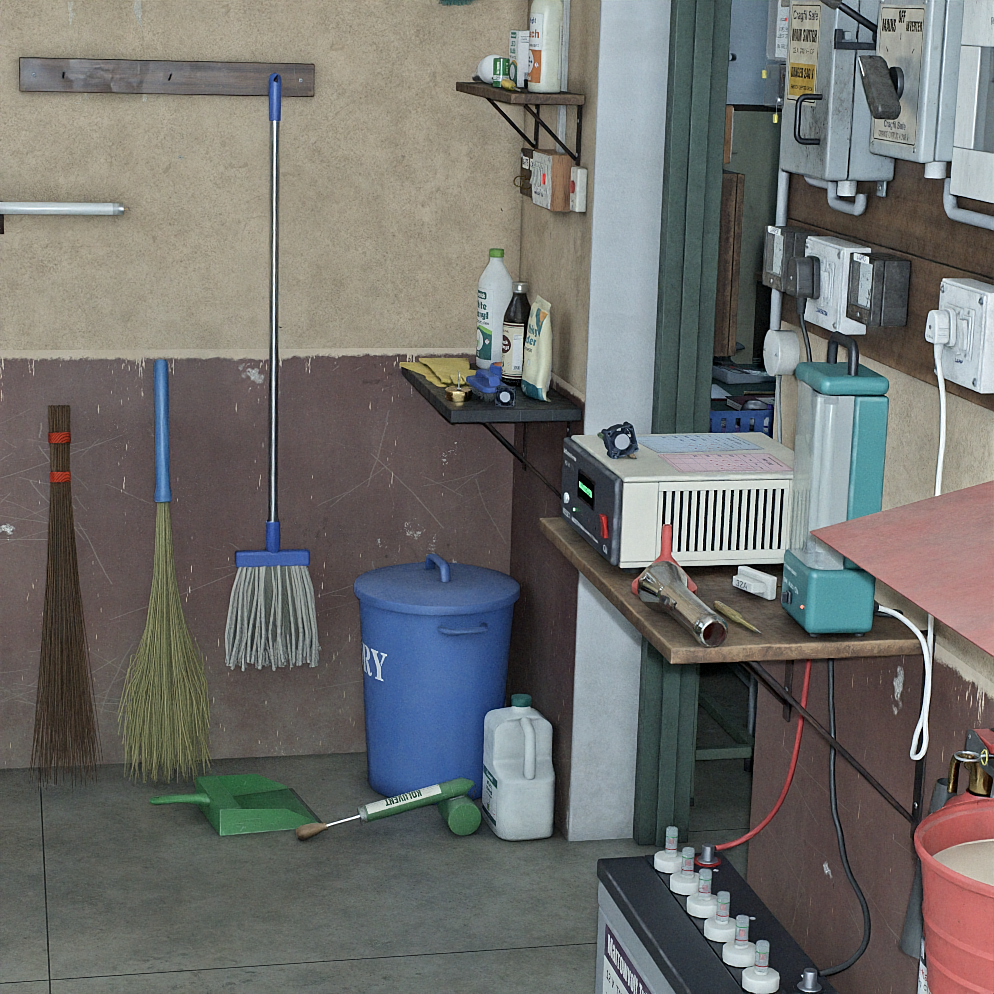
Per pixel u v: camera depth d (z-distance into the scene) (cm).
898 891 283.8
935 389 269.2
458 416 430.6
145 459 478.7
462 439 493.3
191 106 463.7
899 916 283.6
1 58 453.1
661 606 265.8
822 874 310.6
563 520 315.8
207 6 459.7
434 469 493.5
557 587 459.0
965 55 236.4
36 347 468.0
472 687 467.7
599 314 430.6
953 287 249.6
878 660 288.8
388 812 453.8
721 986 281.9
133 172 464.2
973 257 253.5
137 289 469.9
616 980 314.7
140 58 459.2
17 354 467.5
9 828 453.0
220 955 396.3
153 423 477.2
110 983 383.9
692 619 255.8
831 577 258.7
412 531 495.7
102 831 452.9
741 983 283.0
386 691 469.4
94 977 386.0
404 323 484.4
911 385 276.3
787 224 313.8
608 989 319.1
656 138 425.1
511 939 406.7
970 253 254.3
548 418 434.8
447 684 465.3
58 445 468.2
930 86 245.6
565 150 433.1
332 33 466.6
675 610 260.4
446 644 462.6
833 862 306.3
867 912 288.9
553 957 399.6
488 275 473.9
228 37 462.1
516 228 485.0
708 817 470.8
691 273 426.9
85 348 470.4
